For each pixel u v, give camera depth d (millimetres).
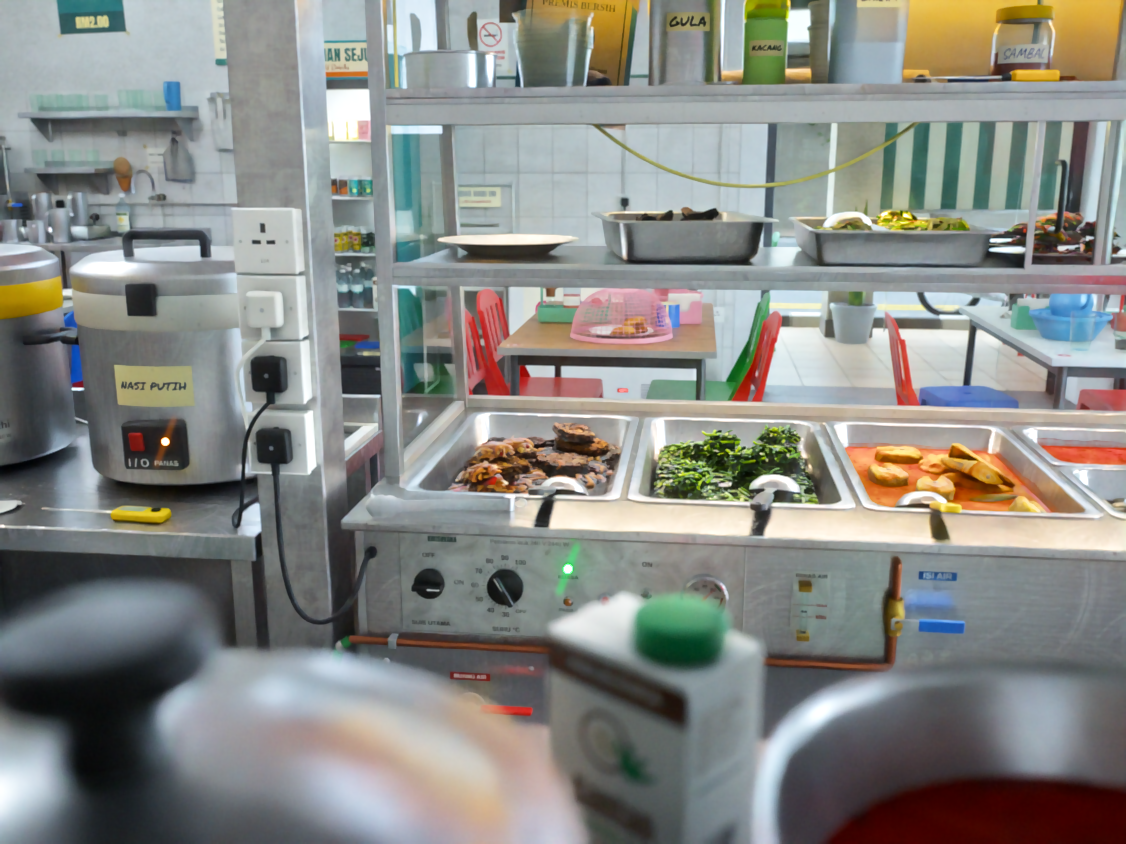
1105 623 1422
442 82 1585
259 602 1624
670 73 1633
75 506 1685
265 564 1556
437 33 1885
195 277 1659
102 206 6627
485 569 1512
